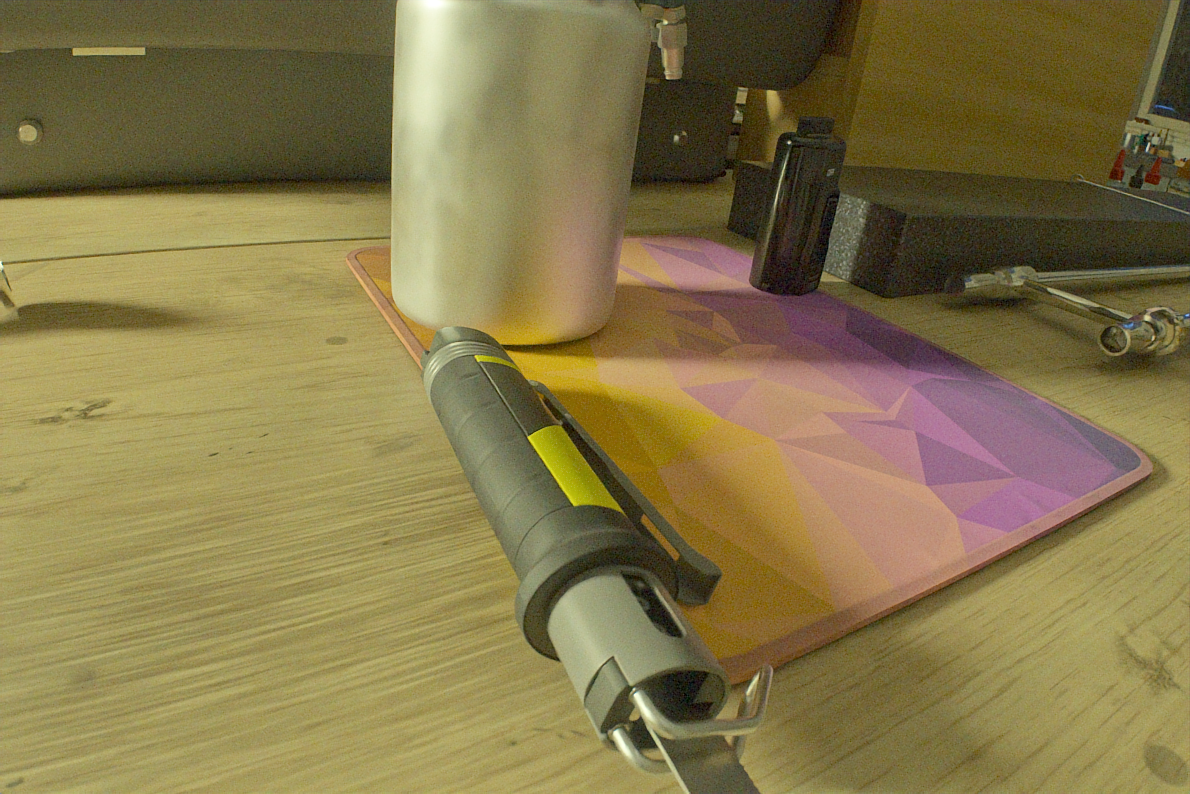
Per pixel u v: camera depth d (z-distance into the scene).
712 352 0.295
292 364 0.250
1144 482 0.244
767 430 0.239
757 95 0.674
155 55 0.416
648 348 0.291
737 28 0.523
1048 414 0.279
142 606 0.143
